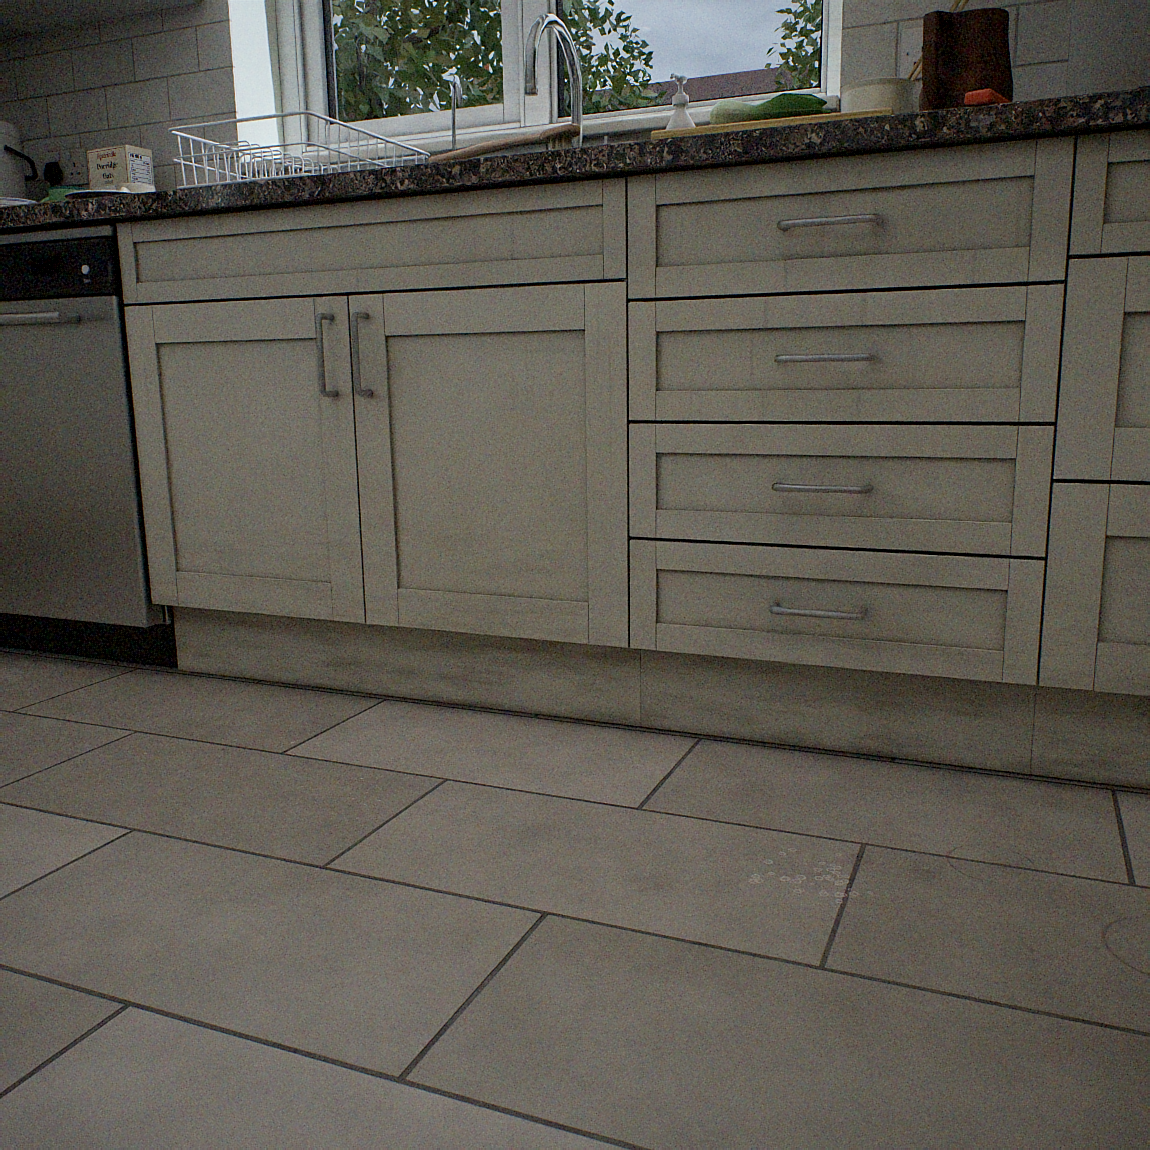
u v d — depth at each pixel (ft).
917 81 6.200
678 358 5.127
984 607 4.782
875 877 4.017
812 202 4.755
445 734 5.687
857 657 5.028
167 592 6.668
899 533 4.848
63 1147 2.663
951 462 4.725
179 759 5.370
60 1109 2.803
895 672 4.972
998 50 4.872
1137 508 4.449
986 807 4.641
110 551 6.733
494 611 5.762
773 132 4.651
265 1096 2.842
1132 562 4.513
